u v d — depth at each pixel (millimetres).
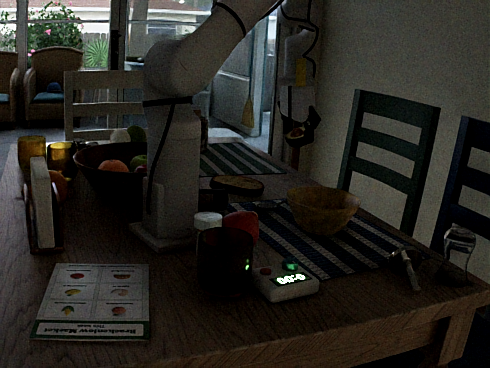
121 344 573
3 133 5274
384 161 2809
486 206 2102
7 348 536
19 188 1104
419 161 1520
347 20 3045
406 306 696
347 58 3084
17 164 1299
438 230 1386
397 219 2723
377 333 669
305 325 641
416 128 2531
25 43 5917
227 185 1161
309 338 623
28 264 748
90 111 2002
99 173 986
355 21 2966
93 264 764
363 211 1098
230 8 795
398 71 2631
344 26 3083
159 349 571
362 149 3006
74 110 1966
